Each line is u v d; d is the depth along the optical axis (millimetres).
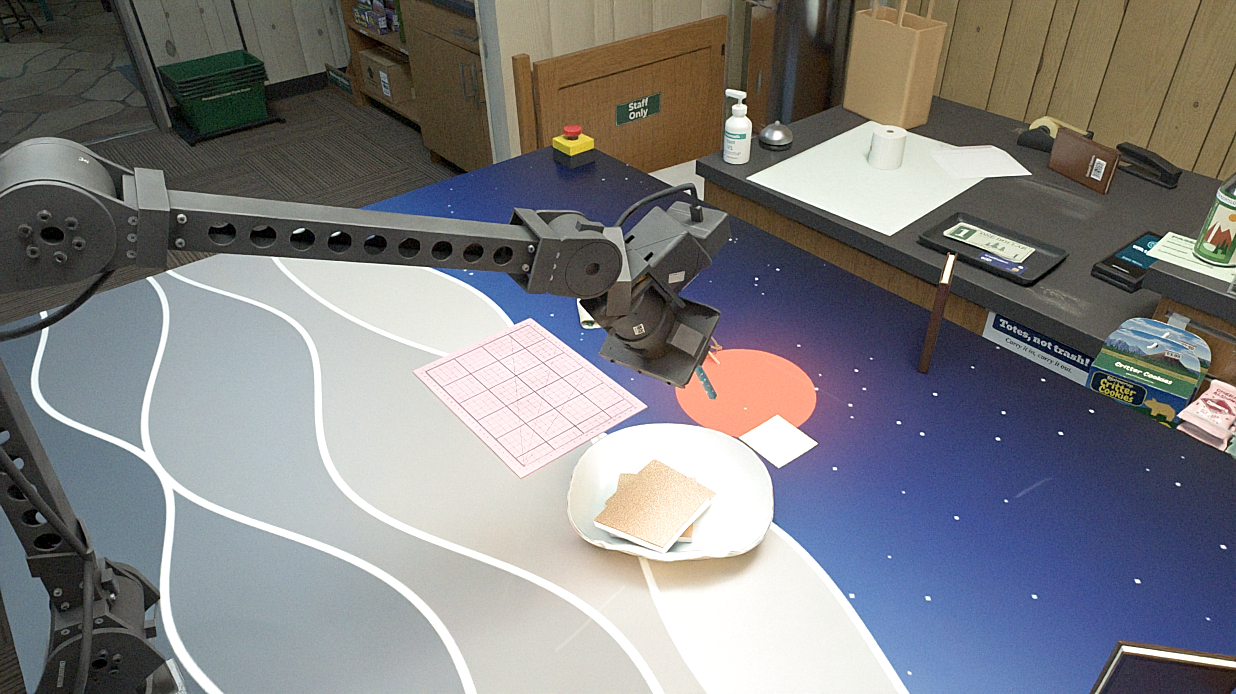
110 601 700
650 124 2920
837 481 1081
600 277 747
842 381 1247
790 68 2565
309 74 4826
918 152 2010
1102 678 736
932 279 1601
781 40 2534
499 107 2619
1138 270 1503
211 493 1085
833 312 1395
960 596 934
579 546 1002
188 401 1238
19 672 1846
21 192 496
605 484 1076
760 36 2591
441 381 1261
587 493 1050
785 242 1590
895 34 2026
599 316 785
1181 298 1261
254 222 593
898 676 857
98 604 691
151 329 1393
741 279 1485
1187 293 1251
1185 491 1055
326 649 895
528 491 1077
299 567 985
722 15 2908
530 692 850
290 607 939
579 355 1307
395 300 1451
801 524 1023
